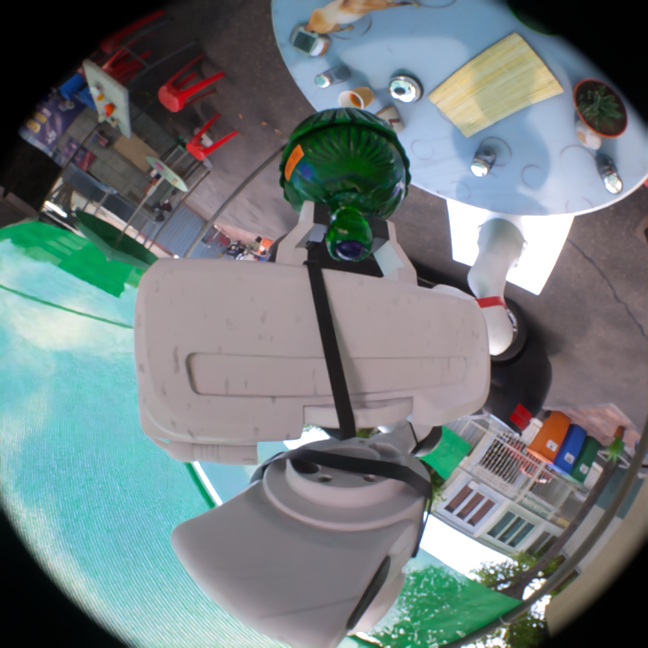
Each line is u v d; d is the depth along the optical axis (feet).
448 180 1.286
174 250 24.200
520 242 1.391
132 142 4.208
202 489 1.898
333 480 0.244
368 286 0.306
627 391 1.995
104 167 3.933
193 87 1.908
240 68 1.894
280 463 0.337
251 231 17.590
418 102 0.761
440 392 0.325
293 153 0.334
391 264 0.397
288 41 0.464
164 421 0.192
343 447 0.374
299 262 0.302
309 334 0.269
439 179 1.337
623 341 1.789
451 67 0.382
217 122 4.274
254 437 0.230
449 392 0.330
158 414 0.191
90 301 2.993
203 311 0.226
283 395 0.256
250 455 0.258
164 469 1.746
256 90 2.658
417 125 0.958
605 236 1.233
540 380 4.089
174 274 0.216
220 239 27.233
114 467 1.182
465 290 6.408
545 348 5.105
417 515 0.207
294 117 3.414
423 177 1.426
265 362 0.254
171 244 23.367
